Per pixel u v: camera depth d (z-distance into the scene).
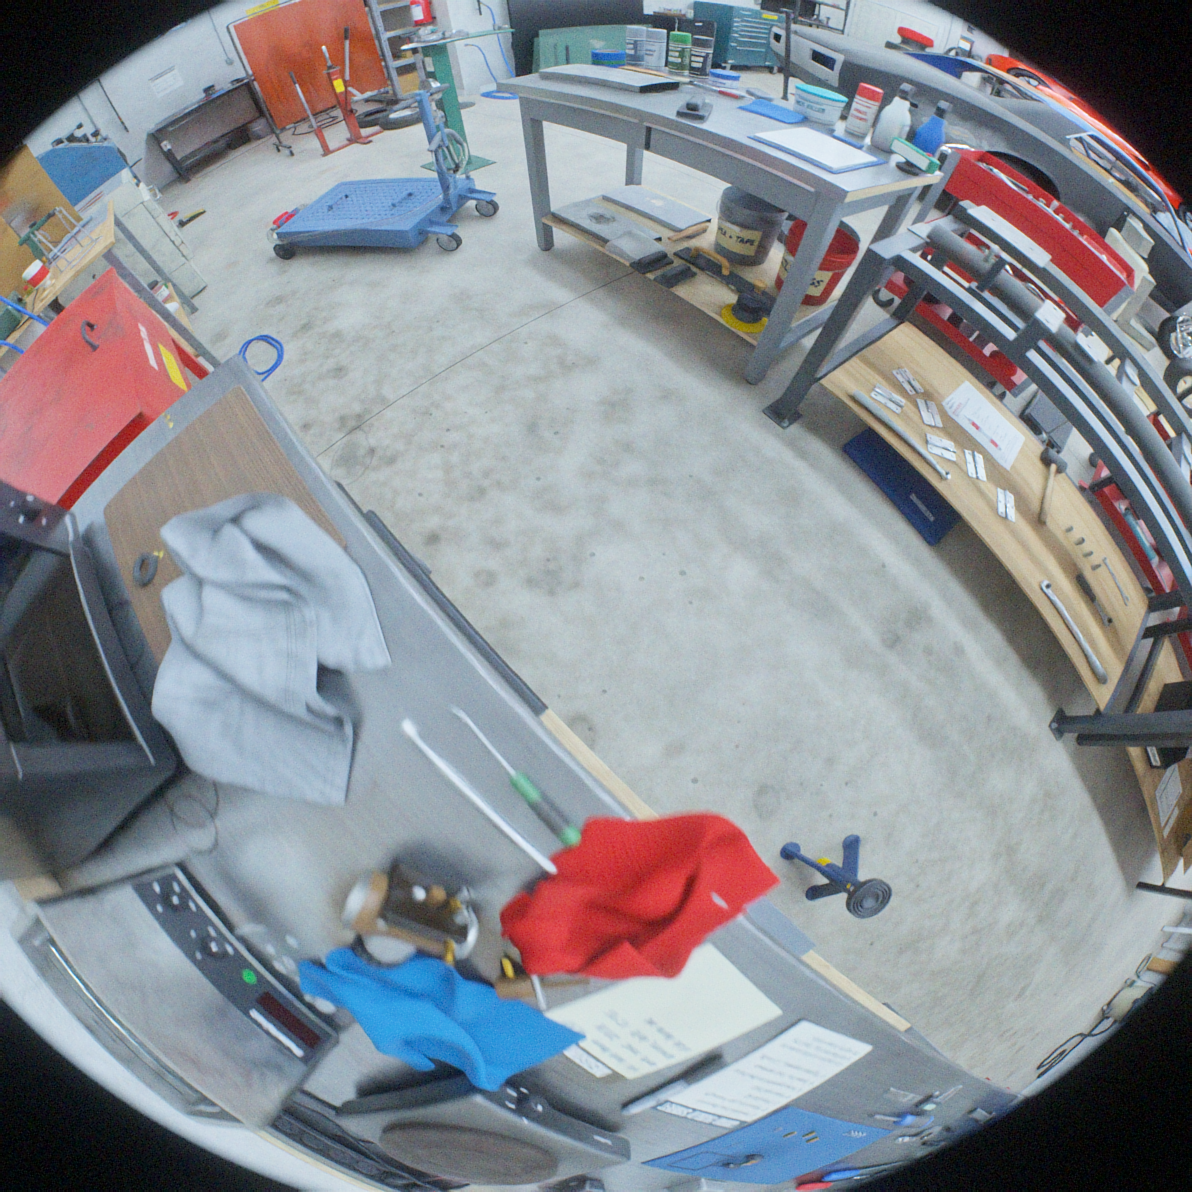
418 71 1.265
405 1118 0.202
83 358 0.532
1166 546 0.552
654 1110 0.249
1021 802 1.081
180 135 2.064
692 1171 0.189
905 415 1.196
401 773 0.360
